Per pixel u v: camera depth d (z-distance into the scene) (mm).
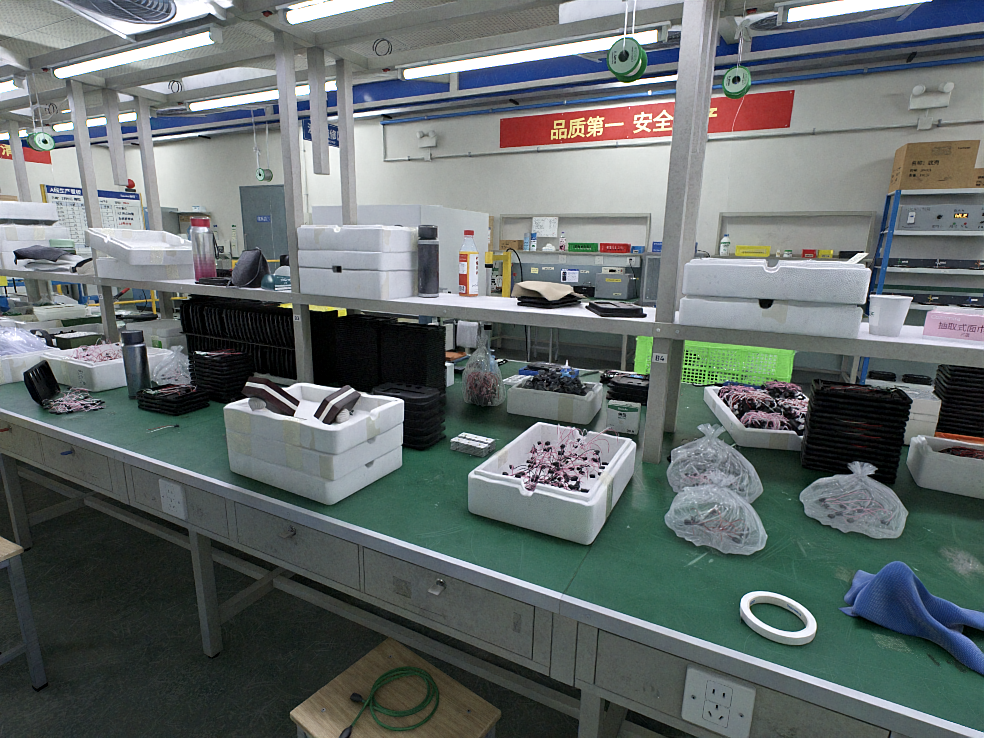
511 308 1441
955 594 826
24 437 1555
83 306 2809
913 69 4354
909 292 4654
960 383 1521
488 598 863
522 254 6020
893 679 658
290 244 1720
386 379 1826
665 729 1417
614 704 1327
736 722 698
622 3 1523
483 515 1030
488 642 883
